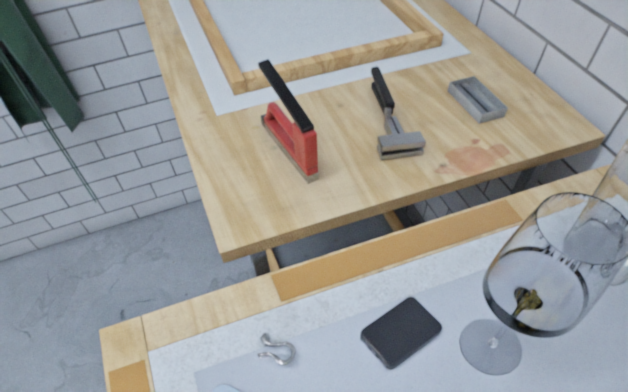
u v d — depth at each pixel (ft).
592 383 1.605
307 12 3.331
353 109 2.640
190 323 1.803
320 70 2.824
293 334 1.761
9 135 4.513
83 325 5.244
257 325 1.789
